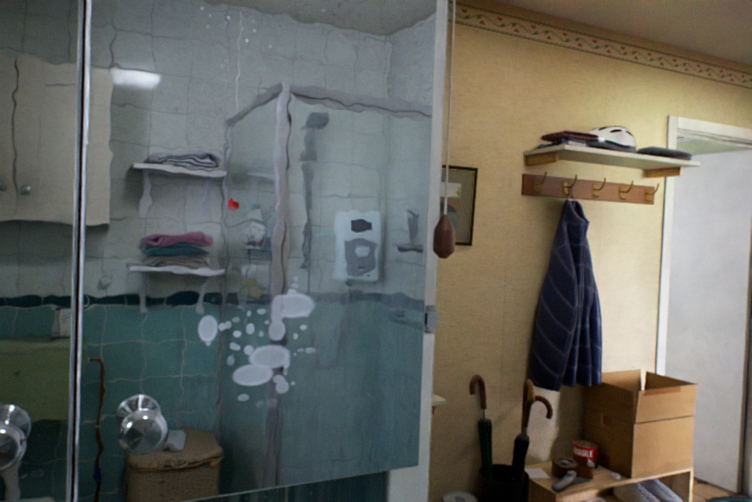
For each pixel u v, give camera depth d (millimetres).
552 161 2427
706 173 3668
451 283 2432
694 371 3708
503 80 2504
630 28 2727
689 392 2624
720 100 3109
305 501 691
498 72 2492
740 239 3476
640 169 2875
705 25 2655
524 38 2543
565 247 2516
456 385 2462
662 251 2948
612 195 2778
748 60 3126
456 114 2410
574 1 2445
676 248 3834
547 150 2427
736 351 3483
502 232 2533
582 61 2689
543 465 2630
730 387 3509
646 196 2871
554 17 2610
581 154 2466
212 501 645
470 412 2498
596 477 2518
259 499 667
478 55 2445
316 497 697
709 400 3620
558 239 2559
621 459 2545
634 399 2919
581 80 2691
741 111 3186
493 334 2533
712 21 2605
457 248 2438
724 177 3568
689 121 2991
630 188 2747
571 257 2503
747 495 3454
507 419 2584
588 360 2564
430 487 2426
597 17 2609
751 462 3426
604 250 2793
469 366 2486
